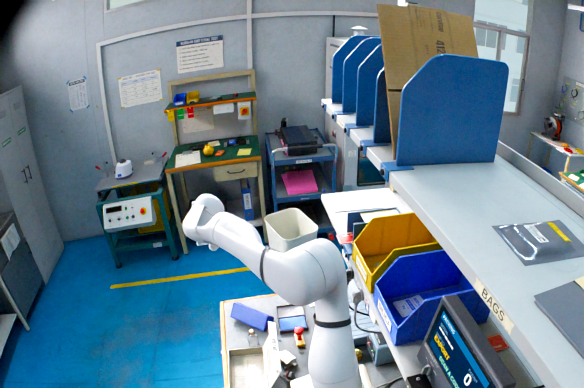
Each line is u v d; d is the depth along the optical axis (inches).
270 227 102.41
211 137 122.29
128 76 100.39
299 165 134.85
